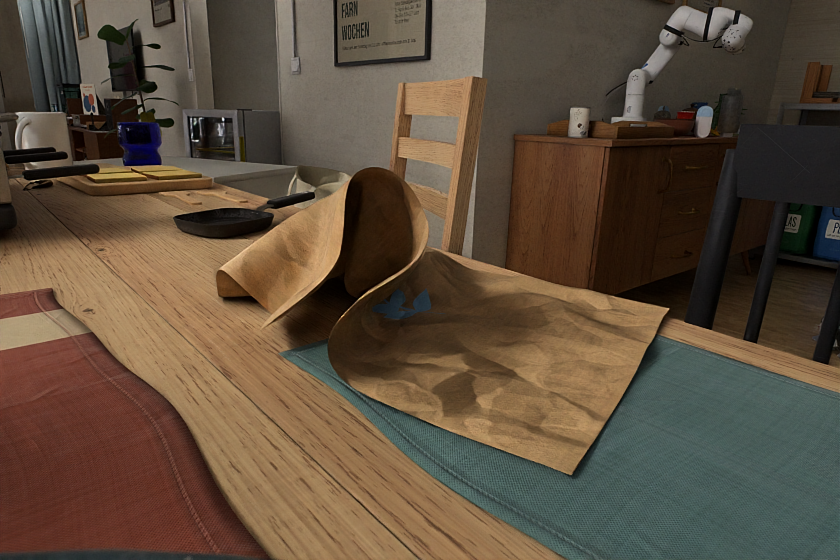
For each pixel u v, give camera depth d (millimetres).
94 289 444
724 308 2712
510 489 220
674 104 3014
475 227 2248
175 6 4329
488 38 2048
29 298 416
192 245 592
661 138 2227
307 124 3099
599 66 2512
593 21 2408
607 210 2040
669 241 2416
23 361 316
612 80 2601
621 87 2660
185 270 502
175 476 221
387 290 378
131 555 74
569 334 361
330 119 2911
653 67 2529
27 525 194
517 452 241
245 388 295
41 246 571
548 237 2220
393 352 336
